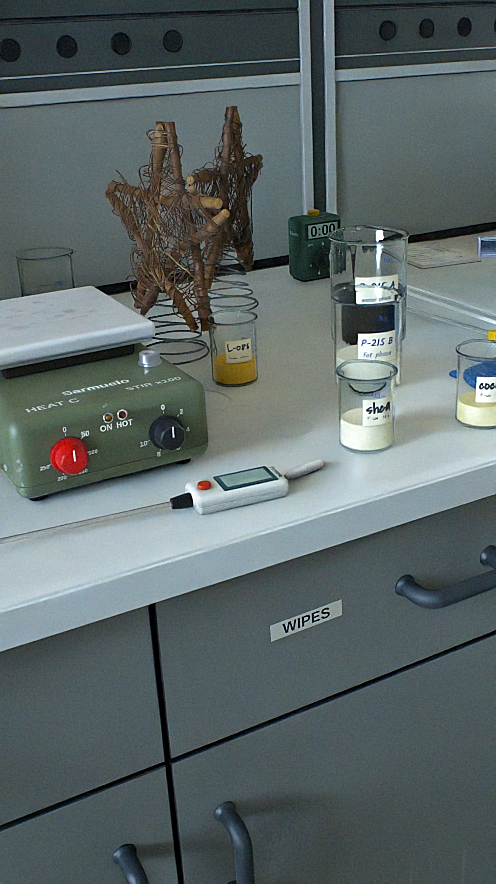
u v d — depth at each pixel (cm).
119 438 77.1
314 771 86.7
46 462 74.7
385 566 82.2
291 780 85.7
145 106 132.3
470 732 95.9
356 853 93.7
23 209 129.1
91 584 65.3
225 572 70.3
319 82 143.4
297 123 144.2
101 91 128.3
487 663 93.5
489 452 81.5
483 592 83.4
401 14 146.1
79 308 91.0
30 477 74.5
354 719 86.9
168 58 131.3
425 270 143.7
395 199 157.3
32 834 73.7
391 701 88.5
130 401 76.8
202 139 137.9
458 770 97.1
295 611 79.0
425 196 160.0
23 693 69.0
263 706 80.9
